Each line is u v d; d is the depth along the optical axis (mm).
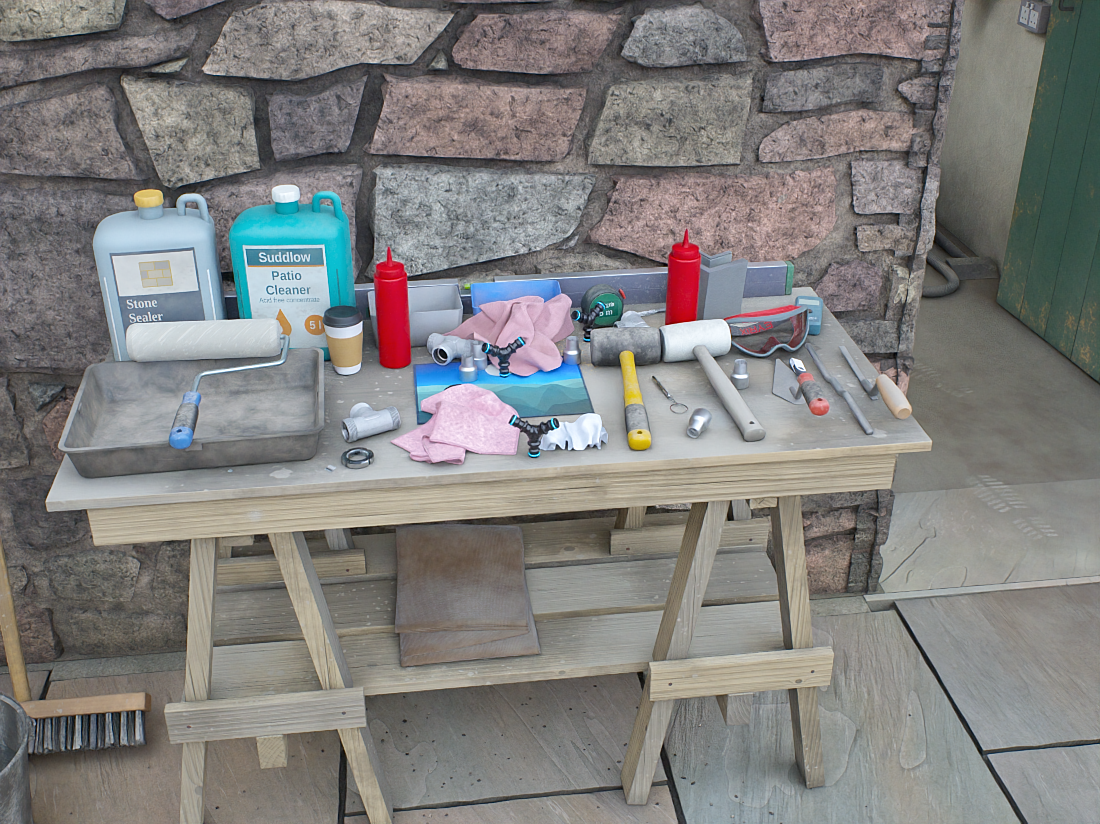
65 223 2187
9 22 2009
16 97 2086
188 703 2012
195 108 2119
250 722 2027
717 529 1984
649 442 1844
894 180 2340
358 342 2043
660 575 2394
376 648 2205
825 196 2347
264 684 2123
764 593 2343
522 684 2555
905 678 2572
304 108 2137
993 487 3209
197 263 2017
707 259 2229
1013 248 4082
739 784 2312
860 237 2395
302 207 2061
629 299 2315
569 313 2205
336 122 2157
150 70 2075
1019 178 4007
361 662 2172
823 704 2503
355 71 2148
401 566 2365
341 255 2036
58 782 2321
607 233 2326
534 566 2437
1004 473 3271
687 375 2067
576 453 1845
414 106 2157
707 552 2004
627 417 1891
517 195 2270
